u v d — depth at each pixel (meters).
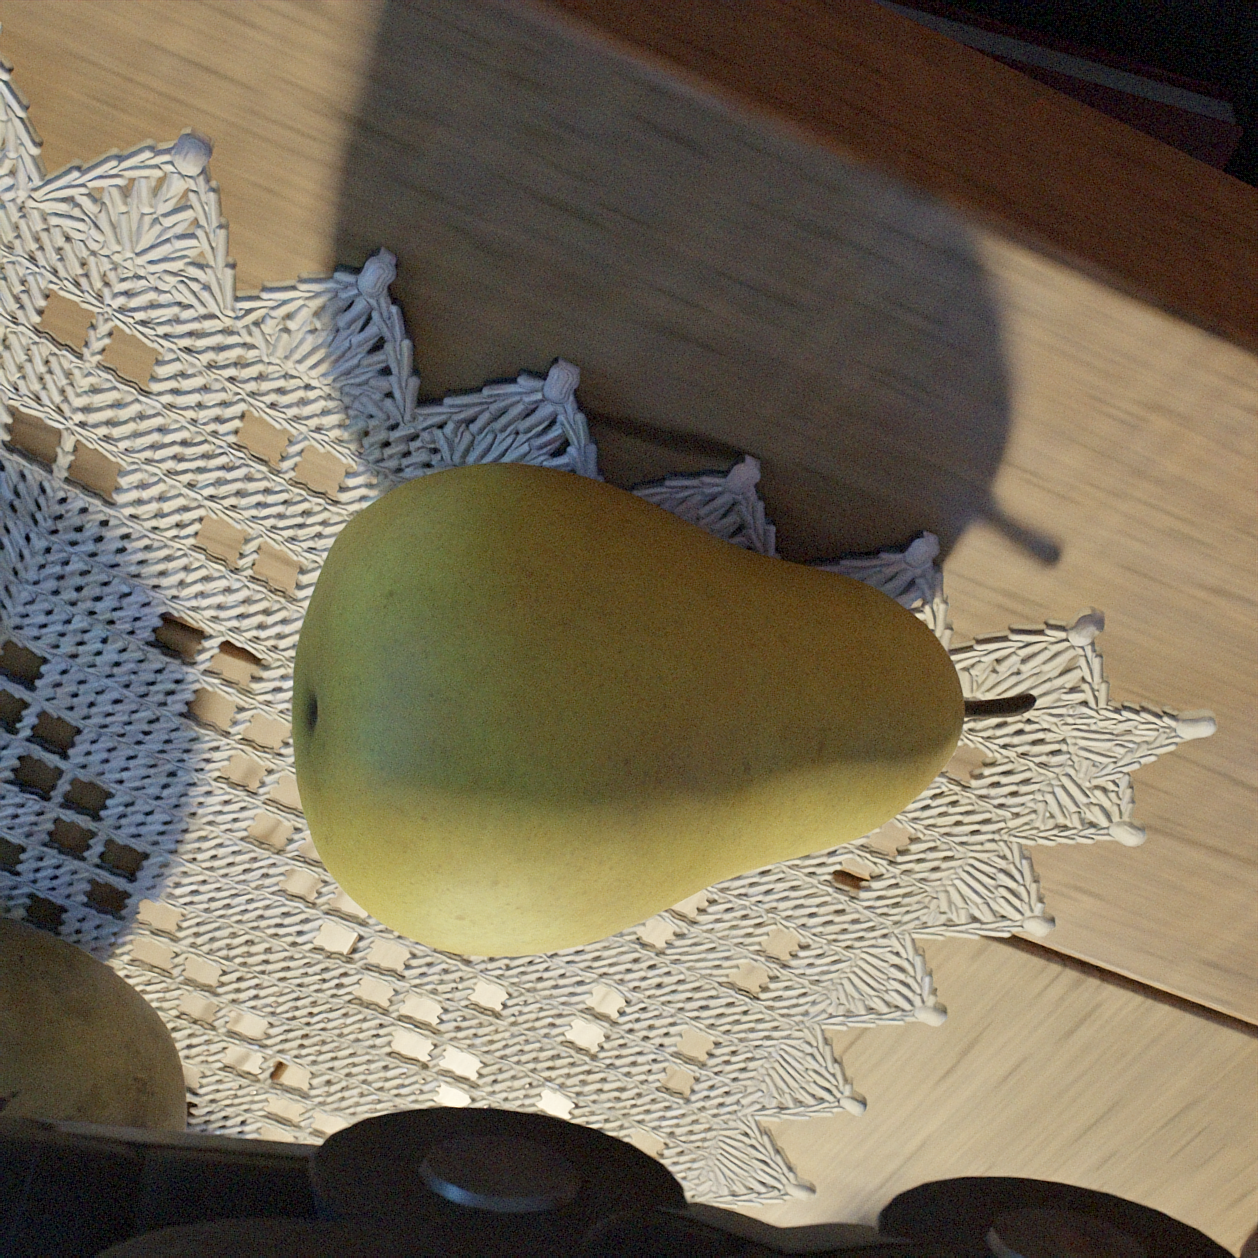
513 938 0.307
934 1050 0.429
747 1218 0.099
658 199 0.309
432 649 0.293
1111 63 0.638
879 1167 0.455
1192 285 0.323
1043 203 0.319
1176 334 0.320
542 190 0.309
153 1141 0.100
